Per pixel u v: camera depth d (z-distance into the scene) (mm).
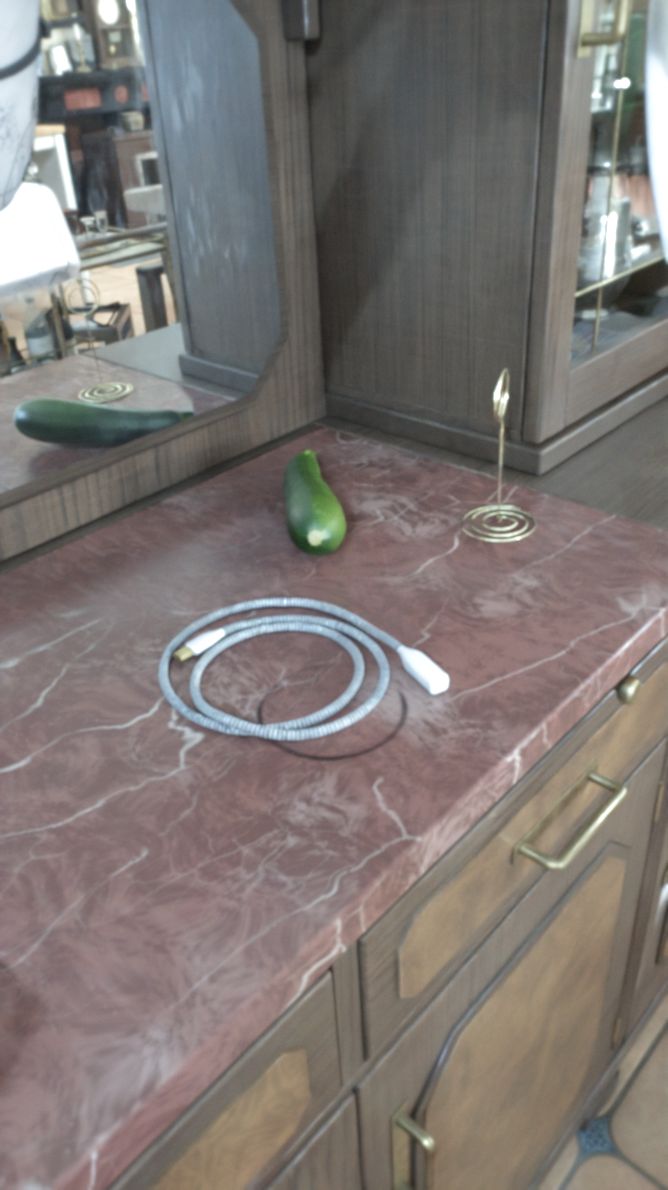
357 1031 591
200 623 712
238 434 986
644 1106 1274
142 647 698
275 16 848
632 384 1018
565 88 742
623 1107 1275
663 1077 1307
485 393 919
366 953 558
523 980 788
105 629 722
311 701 632
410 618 713
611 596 724
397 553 799
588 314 1206
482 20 762
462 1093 765
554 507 857
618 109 824
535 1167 1070
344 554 803
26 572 805
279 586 763
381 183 898
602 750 751
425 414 985
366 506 879
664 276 1272
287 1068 523
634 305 1263
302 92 900
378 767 574
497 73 772
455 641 684
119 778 578
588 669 647
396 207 898
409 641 687
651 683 788
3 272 546
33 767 590
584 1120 1236
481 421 939
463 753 580
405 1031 650
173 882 505
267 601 733
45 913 492
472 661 662
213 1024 432
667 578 742
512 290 849
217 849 524
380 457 974
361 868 507
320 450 998
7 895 504
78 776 581
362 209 927
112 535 856
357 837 526
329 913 482
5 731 622
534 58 746
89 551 832
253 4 827
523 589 740
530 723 601
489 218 834
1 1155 387
